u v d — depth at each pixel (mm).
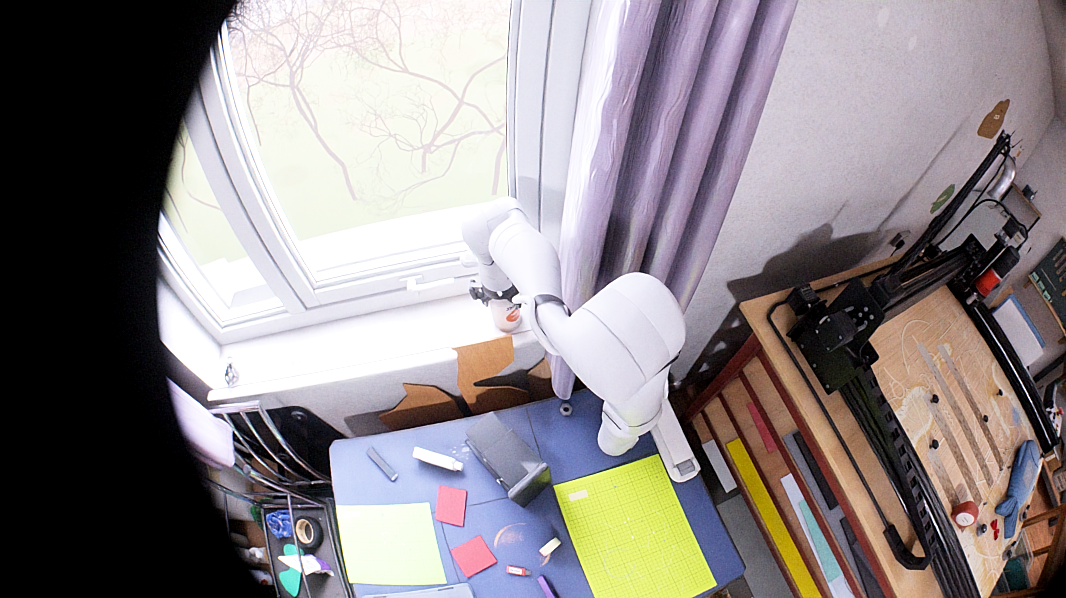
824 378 758
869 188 1046
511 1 437
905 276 816
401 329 764
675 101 357
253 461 663
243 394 463
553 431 881
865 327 638
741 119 423
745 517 1249
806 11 466
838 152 821
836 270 1517
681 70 331
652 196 453
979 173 741
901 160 994
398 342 741
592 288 540
